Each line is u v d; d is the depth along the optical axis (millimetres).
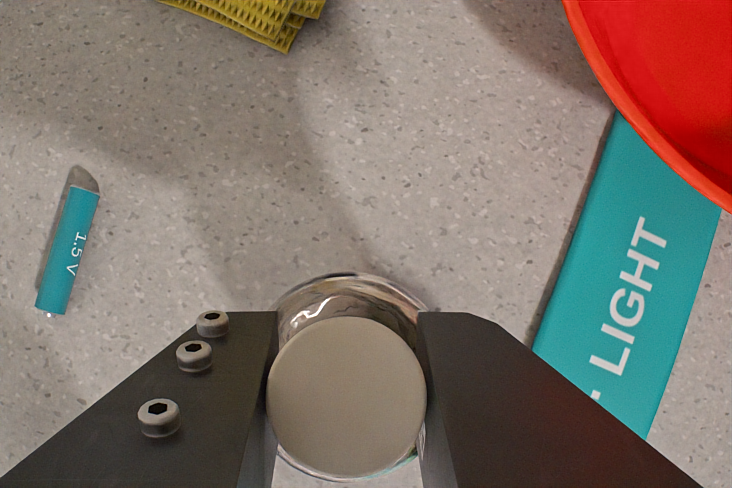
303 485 194
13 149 210
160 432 83
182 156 210
